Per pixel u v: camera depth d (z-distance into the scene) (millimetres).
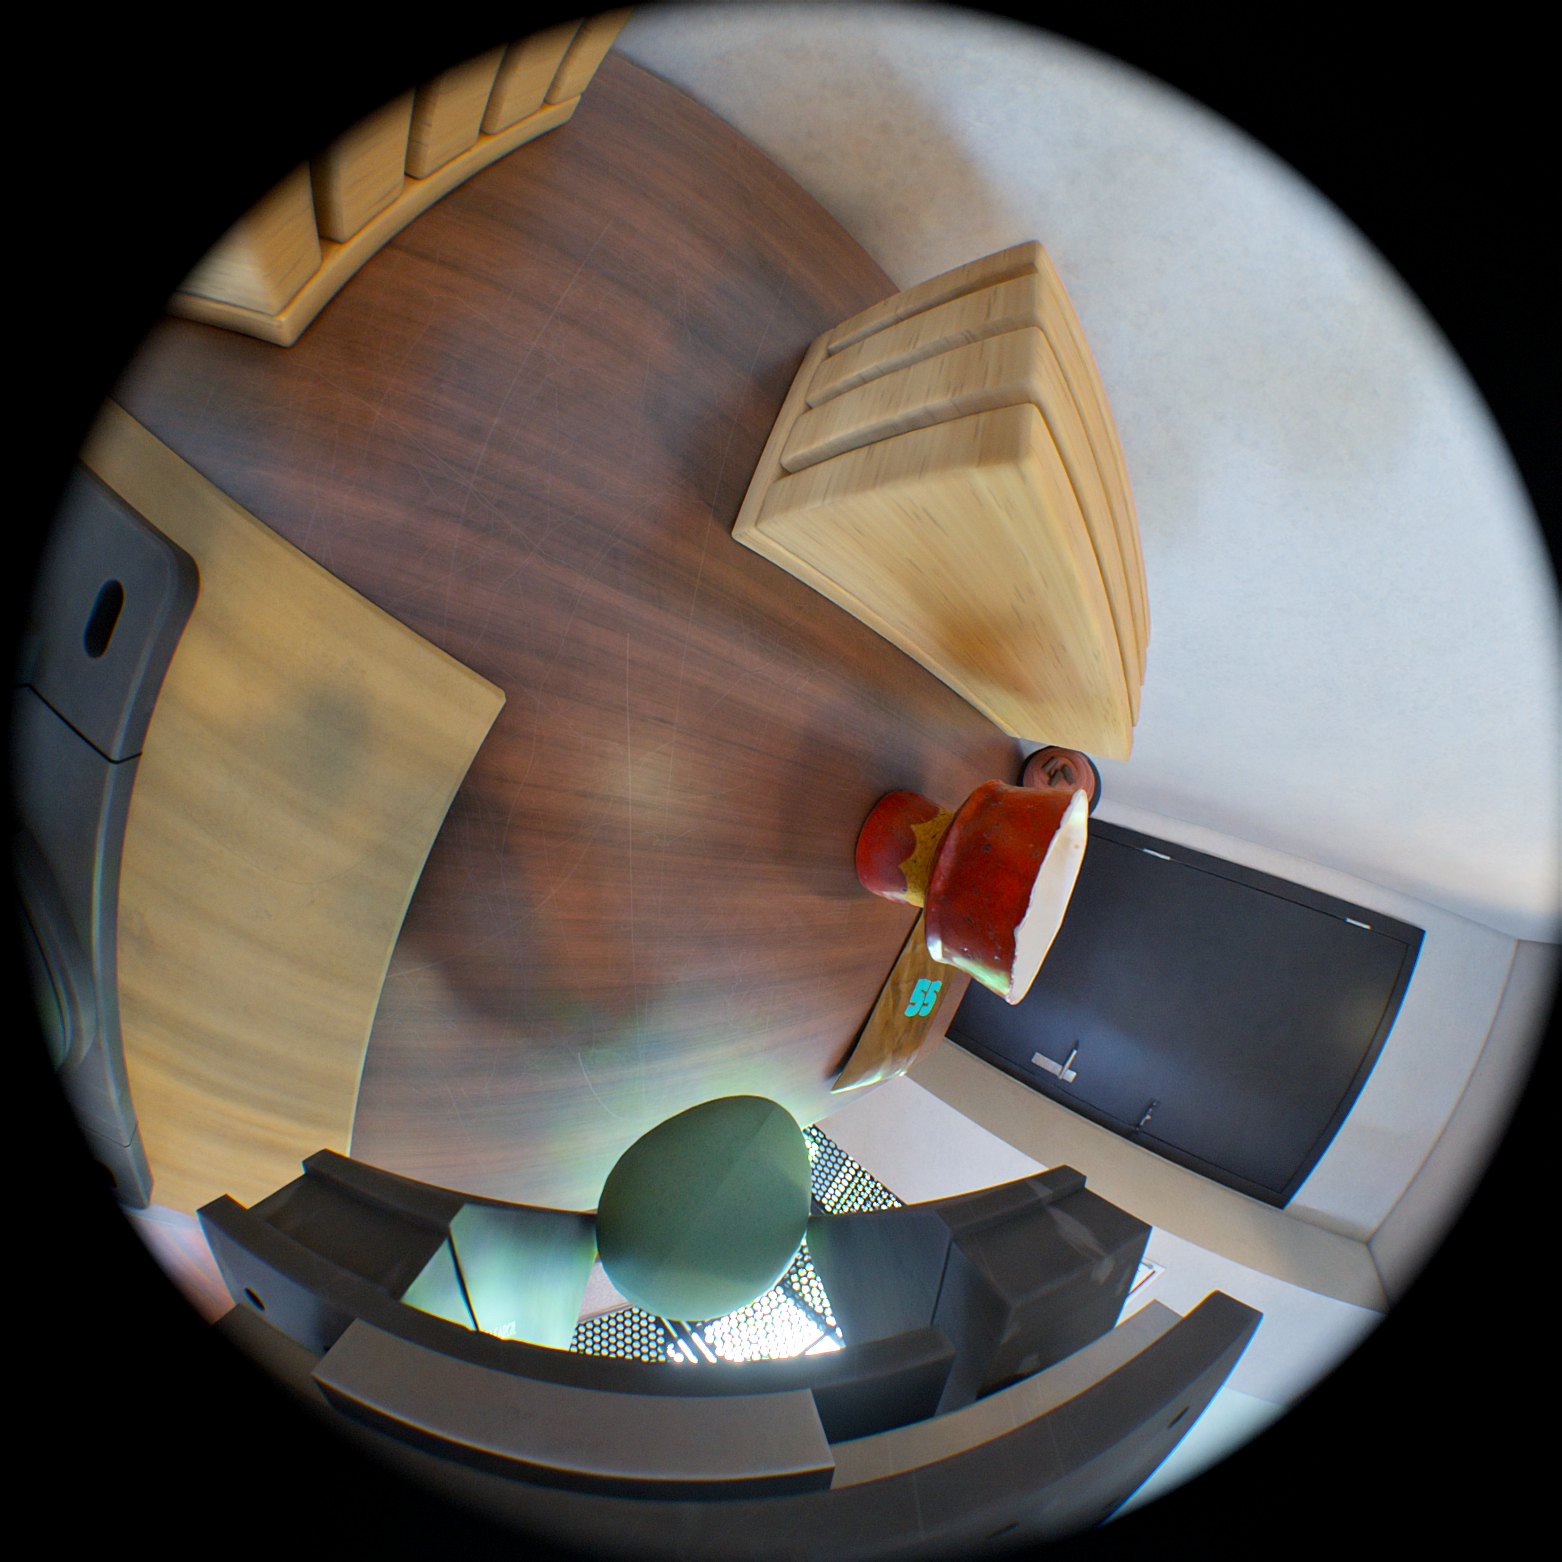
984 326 56
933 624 131
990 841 131
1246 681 304
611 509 87
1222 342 70
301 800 50
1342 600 137
